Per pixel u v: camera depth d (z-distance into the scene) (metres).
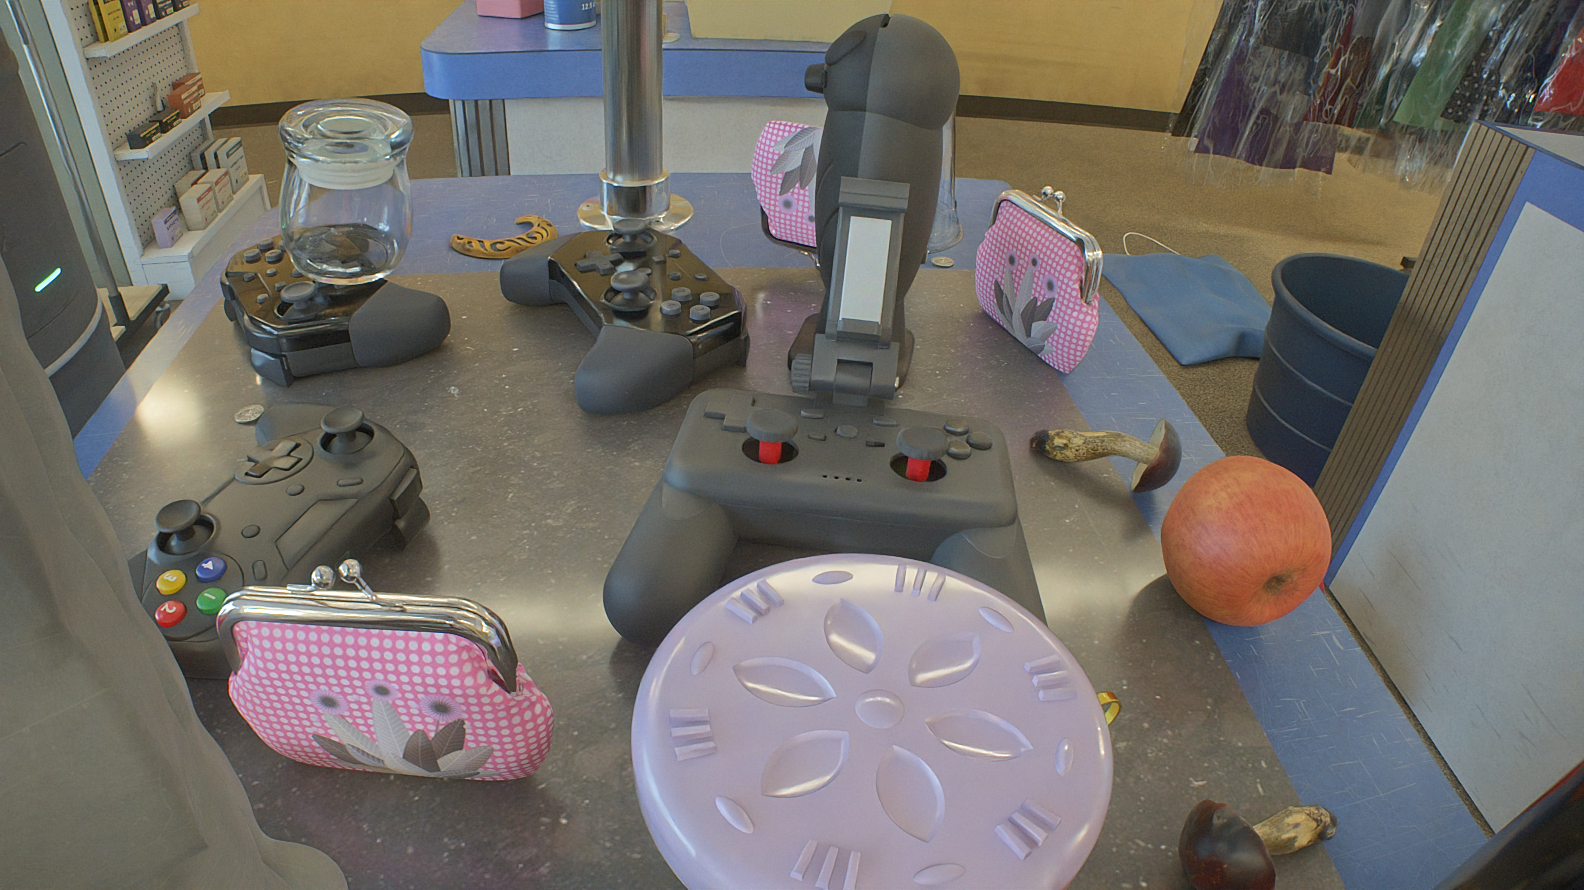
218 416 0.417
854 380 0.364
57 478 0.101
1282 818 0.248
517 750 0.254
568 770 0.280
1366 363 1.689
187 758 0.077
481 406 0.433
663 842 0.199
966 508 0.319
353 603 0.227
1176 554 0.329
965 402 0.454
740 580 0.255
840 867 0.187
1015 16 3.720
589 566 0.352
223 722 0.281
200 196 2.406
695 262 0.490
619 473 0.398
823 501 0.322
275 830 0.252
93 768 0.058
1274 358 1.919
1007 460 0.347
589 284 0.461
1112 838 0.267
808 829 0.194
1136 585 0.357
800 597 0.250
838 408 0.369
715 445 0.340
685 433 0.347
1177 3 3.712
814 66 0.393
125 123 2.207
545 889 0.247
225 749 0.273
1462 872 0.200
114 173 2.143
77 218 2.196
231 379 0.443
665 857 0.203
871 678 0.229
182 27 2.447
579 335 0.488
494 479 0.390
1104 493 0.403
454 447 0.407
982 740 0.216
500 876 0.249
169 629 0.267
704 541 0.316
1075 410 0.454
